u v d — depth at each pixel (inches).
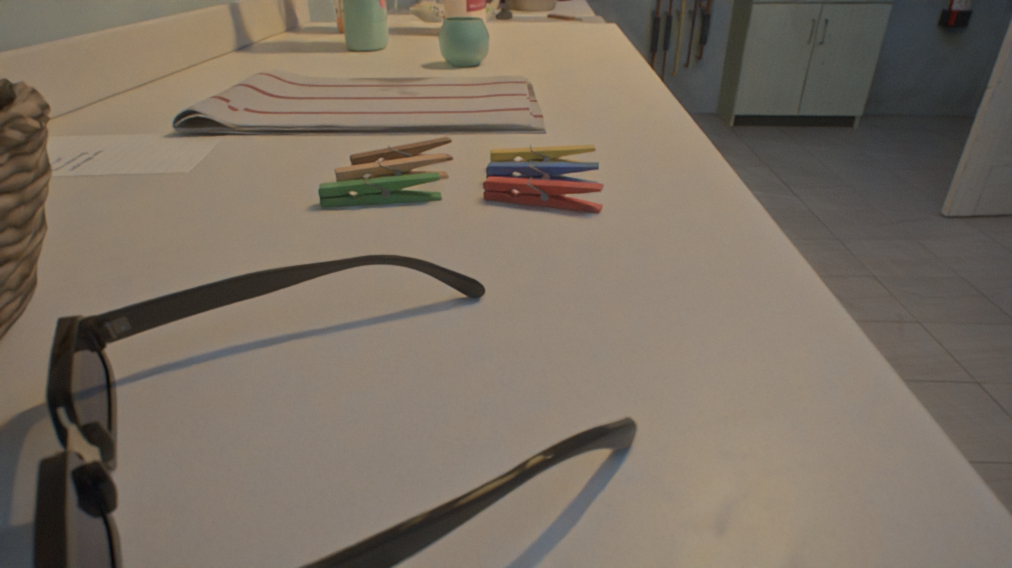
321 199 15.01
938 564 6.53
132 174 17.26
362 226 14.14
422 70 30.44
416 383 9.18
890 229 100.84
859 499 7.28
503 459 7.85
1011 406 63.01
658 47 159.47
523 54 34.45
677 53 155.64
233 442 8.12
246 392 9.01
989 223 102.83
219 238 13.60
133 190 16.18
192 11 31.80
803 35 142.69
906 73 159.70
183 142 19.87
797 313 10.86
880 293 82.87
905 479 7.55
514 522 7.01
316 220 14.45
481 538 6.82
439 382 9.20
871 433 8.24
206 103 20.96
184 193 15.98
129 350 9.93
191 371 9.45
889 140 144.35
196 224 14.26
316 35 41.18
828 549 6.69
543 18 66.34
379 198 15.22
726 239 13.50
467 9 39.58
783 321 10.63
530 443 8.10
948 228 101.14
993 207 104.31
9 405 8.77
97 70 24.63
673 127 21.34
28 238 9.88
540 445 8.06
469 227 14.08
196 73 29.90
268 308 11.04
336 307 11.07
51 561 5.05
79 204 15.34
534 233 13.79
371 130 20.74
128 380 9.26
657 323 10.59
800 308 11.00
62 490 5.70
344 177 16.00
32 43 22.23
